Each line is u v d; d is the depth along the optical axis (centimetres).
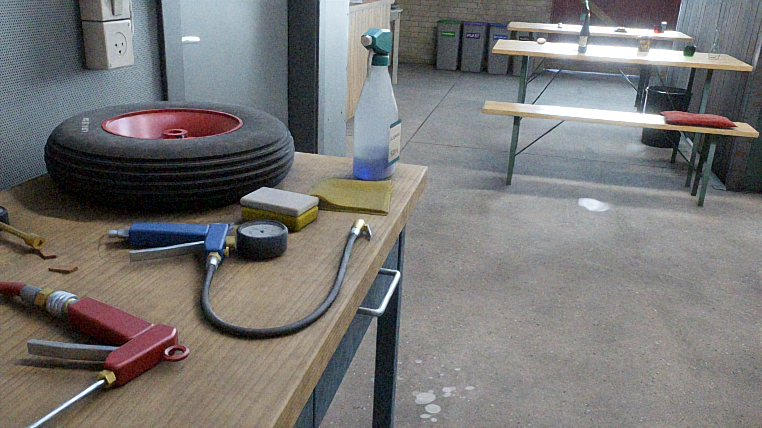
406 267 287.8
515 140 393.9
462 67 824.9
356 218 97.8
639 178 428.9
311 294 75.1
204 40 183.1
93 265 79.5
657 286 281.8
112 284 75.2
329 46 259.4
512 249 311.6
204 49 183.7
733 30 442.3
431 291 267.8
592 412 199.4
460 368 217.7
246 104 215.2
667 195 398.5
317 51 243.8
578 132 543.0
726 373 222.6
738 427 196.3
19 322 66.8
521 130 540.6
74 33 116.3
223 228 85.7
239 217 96.0
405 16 853.9
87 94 121.6
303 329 67.9
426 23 850.8
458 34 812.1
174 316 69.2
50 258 80.7
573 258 305.1
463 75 796.2
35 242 81.3
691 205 383.2
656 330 247.1
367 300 99.1
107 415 54.2
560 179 419.1
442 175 415.7
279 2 232.0
